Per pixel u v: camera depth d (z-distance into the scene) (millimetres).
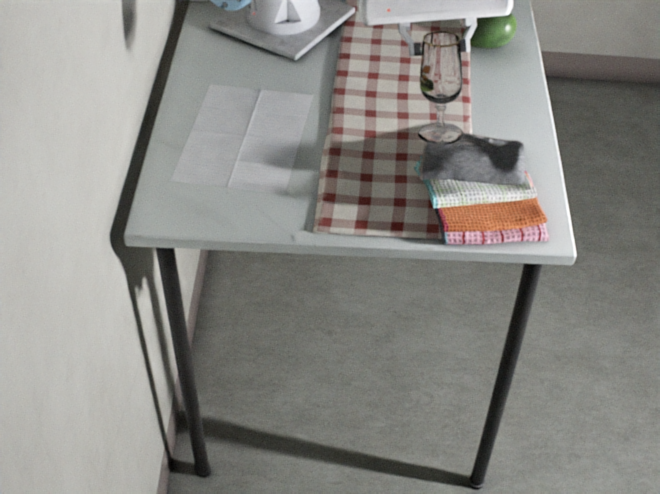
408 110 1565
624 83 2826
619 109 2740
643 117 2718
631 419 2018
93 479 1327
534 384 2082
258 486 1906
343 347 2148
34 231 1043
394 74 1630
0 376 950
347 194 1428
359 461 1949
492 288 2270
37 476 1074
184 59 1658
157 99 1661
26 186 1009
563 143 2631
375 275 2295
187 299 2072
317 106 1573
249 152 1493
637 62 2781
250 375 2093
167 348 1862
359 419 2019
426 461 1950
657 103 2765
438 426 2008
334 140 1510
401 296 2251
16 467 1001
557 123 2690
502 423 2013
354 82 1612
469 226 1358
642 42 2729
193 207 1410
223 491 1897
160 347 1791
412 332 2179
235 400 2048
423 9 1283
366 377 2093
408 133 1525
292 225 1388
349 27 1723
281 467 1937
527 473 1930
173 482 1908
